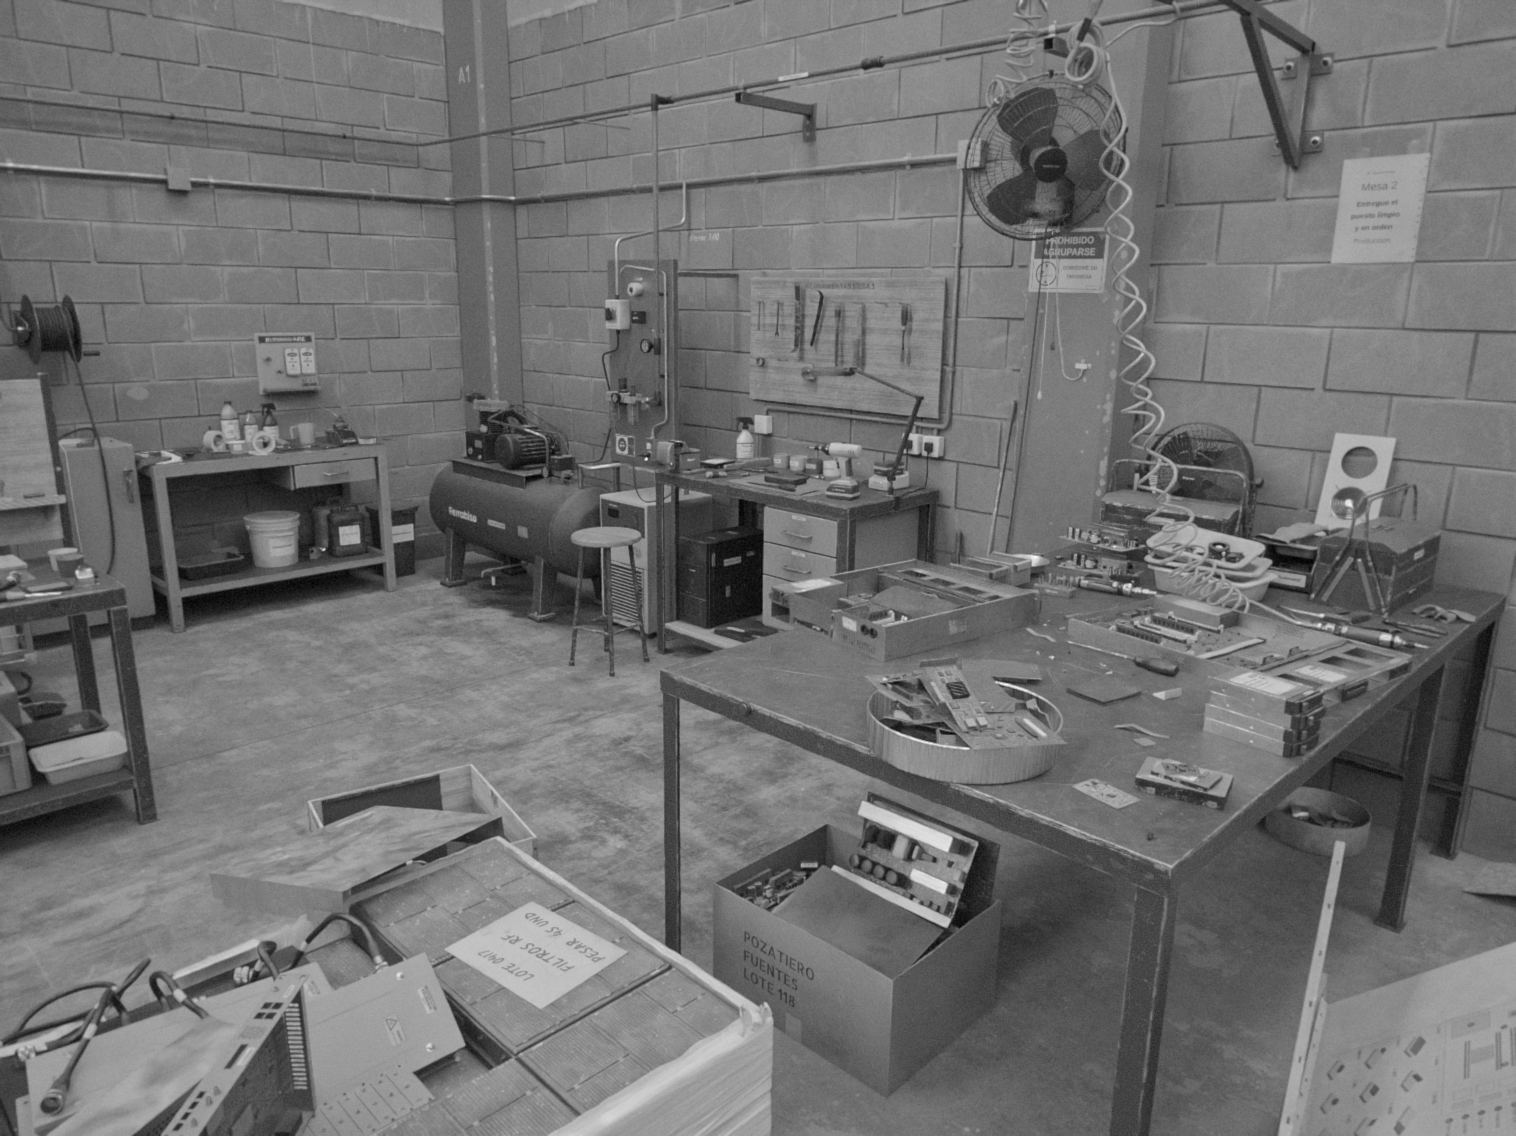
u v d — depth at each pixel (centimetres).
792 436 519.6
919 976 233.0
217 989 196.1
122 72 529.1
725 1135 180.5
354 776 383.8
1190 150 363.9
